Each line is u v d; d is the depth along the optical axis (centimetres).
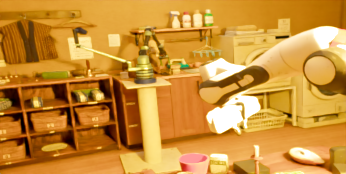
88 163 321.0
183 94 350.2
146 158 310.6
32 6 335.2
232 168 148.1
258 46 365.5
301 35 80.9
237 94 104.6
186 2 382.3
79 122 338.2
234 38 354.6
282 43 85.5
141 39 374.8
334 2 443.7
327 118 410.0
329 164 148.6
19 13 331.4
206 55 384.9
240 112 121.3
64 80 316.9
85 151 341.5
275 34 368.5
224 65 109.8
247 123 378.7
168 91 344.3
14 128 315.3
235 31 364.0
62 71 328.8
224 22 401.8
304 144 341.6
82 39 355.3
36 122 319.9
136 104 336.5
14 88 343.2
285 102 411.7
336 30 78.2
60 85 356.1
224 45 372.6
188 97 352.7
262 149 333.1
